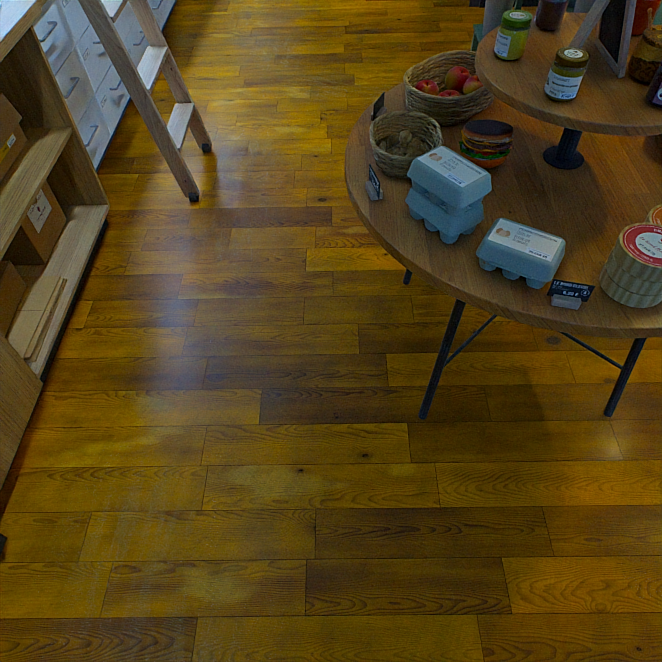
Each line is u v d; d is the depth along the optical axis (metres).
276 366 1.873
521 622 1.359
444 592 1.406
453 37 3.500
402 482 1.598
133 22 2.951
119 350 1.930
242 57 3.377
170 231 2.337
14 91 1.885
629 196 1.231
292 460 1.649
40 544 1.504
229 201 2.461
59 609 1.398
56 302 1.914
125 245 2.285
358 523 1.524
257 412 1.758
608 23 1.103
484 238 1.047
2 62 1.806
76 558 1.478
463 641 1.335
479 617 1.368
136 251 2.260
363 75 3.197
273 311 2.034
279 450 1.671
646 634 1.337
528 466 1.622
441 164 1.079
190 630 1.362
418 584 1.420
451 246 1.136
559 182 1.269
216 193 2.501
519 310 1.021
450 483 1.593
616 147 1.355
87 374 1.867
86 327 2.002
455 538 1.492
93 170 2.144
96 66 2.490
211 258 2.224
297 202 2.447
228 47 3.470
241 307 2.050
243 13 3.811
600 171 1.293
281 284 2.122
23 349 1.743
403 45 3.440
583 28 1.093
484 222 1.183
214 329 1.984
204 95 3.083
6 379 1.534
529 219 1.186
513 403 1.761
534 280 1.035
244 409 1.766
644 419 1.715
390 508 1.549
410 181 1.282
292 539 1.499
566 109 1.021
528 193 1.245
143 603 1.403
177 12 3.845
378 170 1.313
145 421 1.745
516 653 1.316
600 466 1.618
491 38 1.221
